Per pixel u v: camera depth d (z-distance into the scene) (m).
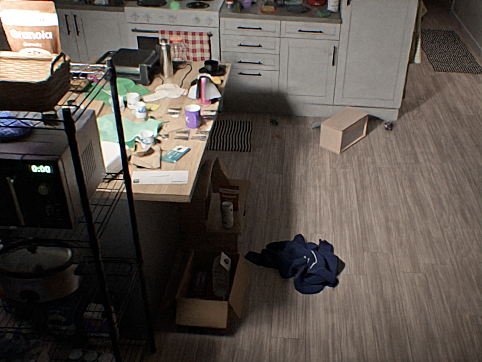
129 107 2.884
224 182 3.673
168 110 2.892
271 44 4.561
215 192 3.706
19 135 1.750
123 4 4.437
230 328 2.878
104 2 4.362
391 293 3.148
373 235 3.585
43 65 1.697
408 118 5.043
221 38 4.535
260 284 3.160
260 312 2.981
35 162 1.673
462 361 2.770
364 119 4.576
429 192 4.037
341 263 3.342
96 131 1.987
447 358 2.781
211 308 2.763
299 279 3.131
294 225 3.634
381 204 3.881
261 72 4.695
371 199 3.927
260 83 4.761
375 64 4.638
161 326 2.867
